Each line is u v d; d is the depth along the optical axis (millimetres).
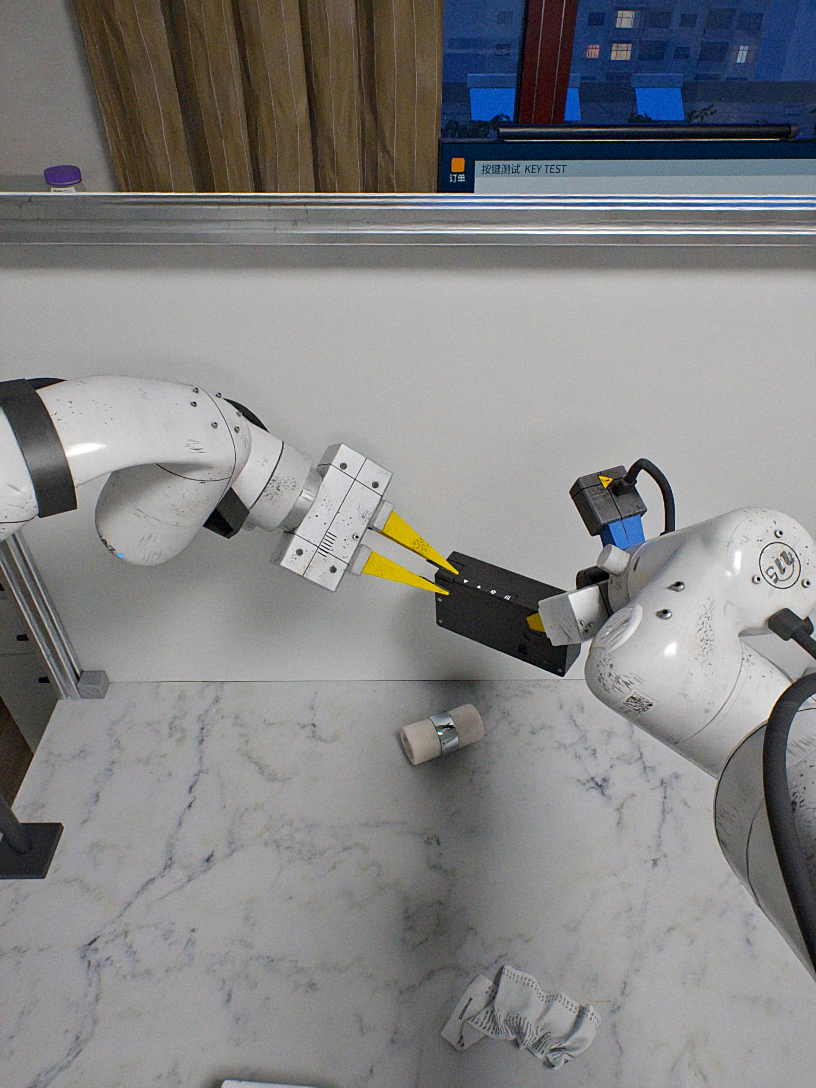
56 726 946
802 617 421
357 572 667
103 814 855
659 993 717
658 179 1198
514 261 640
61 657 922
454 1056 677
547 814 858
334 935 756
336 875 803
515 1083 662
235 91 1290
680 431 753
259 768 901
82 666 978
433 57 1287
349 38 1260
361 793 877
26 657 1554
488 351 694
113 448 442
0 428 428
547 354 697
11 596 852
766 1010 707
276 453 613
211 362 698
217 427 500
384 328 678
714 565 416
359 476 658
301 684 999
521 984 714
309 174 1390
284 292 655
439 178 1181
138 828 842
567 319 674
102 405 447
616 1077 666
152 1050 679
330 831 841
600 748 926
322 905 779
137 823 847
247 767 902
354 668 987
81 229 592
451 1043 680
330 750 921
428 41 1272
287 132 1343
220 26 1233
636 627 408
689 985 723
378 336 683
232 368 702
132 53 1266
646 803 869
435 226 598
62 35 1315
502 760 912
